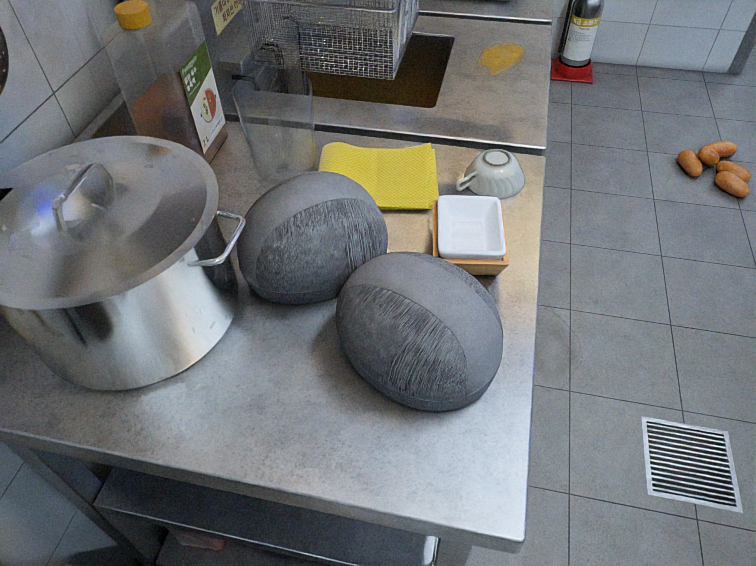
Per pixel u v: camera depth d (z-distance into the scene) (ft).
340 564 2.856
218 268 2.167
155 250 1.893
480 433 2.061
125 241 1.898
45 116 2.727
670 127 8.061
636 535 4.520
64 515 3.319
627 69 9.102
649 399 5.295
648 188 7.223
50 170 2.161
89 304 1.797
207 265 1.927
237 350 2.318
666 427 5.112
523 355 2.273
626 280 6.240
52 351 1.999
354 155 3.066
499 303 2.447
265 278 2.348
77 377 2.123
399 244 2.690
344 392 2.182
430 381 1.969
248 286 2.540
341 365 2.261
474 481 1.947
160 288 1.904
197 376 2.242
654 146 7.784
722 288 6.138
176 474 2.052
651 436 5.086
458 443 2.038
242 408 2.147
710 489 4.764
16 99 2.548
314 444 2.047
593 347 5.682
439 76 4.259
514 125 3.295
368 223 2.373
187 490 3.088
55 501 3.222
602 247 6.571
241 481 1.967
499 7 4.287
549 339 5.756
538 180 2.972
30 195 2.054
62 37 2.756
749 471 4.835
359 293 2.060
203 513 3.007
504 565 4.398
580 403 5.283
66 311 1.801
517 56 3.803
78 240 1.897
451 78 3.644
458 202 2.663
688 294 6.094
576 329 5.829
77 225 1.941
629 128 8.066
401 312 1.947
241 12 3.603
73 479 2.873
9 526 2.902
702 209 6.949
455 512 1.881
